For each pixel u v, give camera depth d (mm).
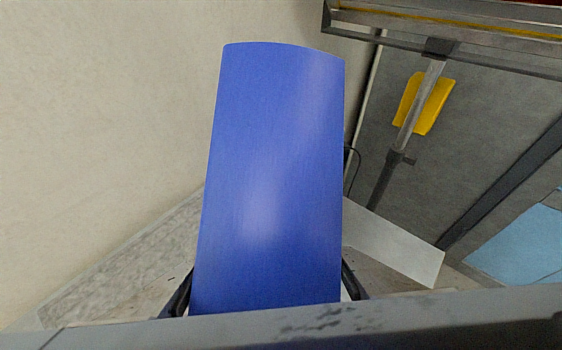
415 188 1006
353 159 1140
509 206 797
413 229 1142
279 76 90
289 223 81
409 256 367
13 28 222
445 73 712
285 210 81
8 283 317
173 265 359
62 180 310
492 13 316
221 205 82
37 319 316
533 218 781
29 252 319
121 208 395
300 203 83
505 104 662
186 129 422
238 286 76
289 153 85
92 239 381
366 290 69
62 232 340
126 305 72
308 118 89
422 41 705
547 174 683
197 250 81
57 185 308
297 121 88
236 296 75
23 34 228
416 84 493
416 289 67
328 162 89
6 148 255
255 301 75
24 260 319
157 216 464
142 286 339
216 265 78
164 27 319
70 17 247
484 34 339
